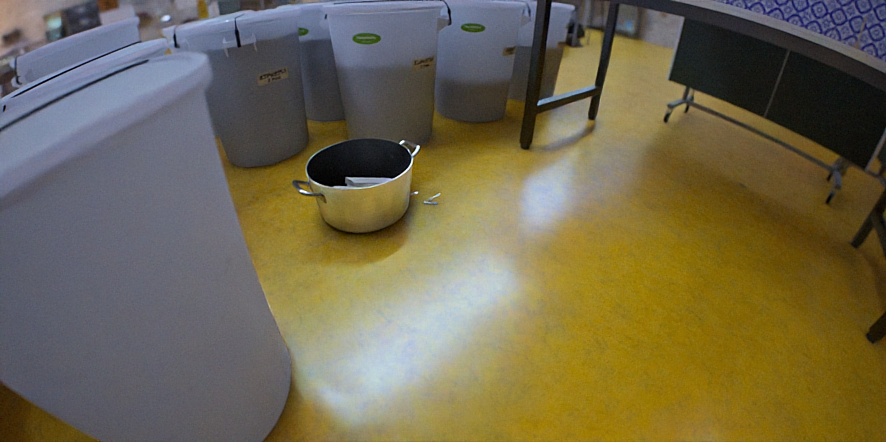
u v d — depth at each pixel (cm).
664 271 99.2
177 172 32.5
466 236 112.3
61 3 471.6
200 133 37.3
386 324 84.4
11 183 15.2
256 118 134.8
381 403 67.8
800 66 139.9
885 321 62.0
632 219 121.2
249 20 109.2
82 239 22.6
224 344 44.2
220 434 47.2
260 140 141.6
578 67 334.7
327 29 142.1
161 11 657.8
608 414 64.7
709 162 166.2
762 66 159.8
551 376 73.0
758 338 76.1
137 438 35.6
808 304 83.7
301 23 155.4
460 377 73.2
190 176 35.1
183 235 34.6
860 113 118.0
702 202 132.4
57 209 19.9
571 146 170.5
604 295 92.1
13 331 18.8
